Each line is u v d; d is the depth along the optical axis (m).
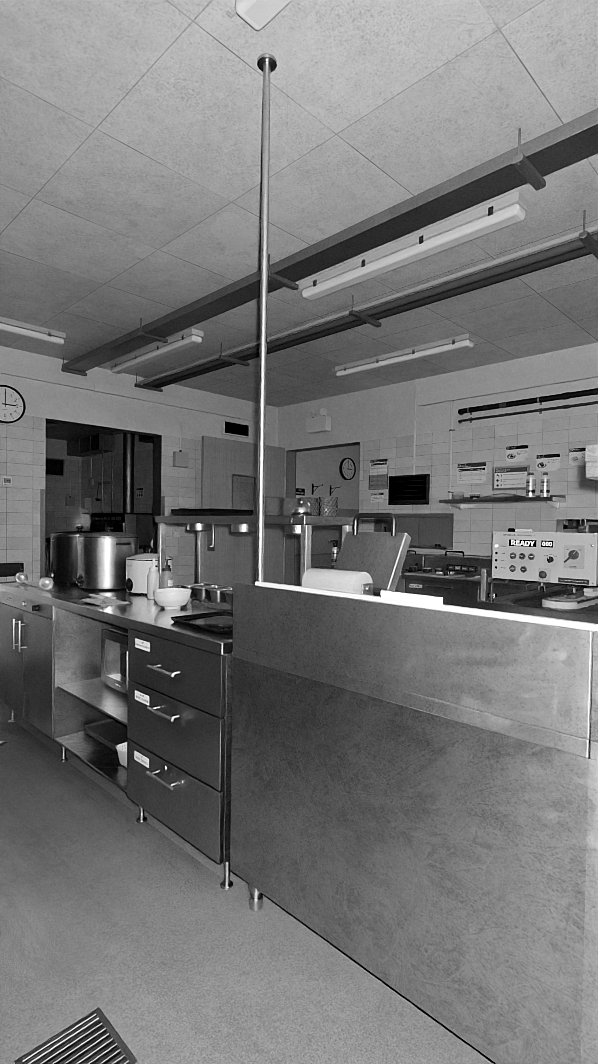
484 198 2.148
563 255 2.630
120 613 2.310
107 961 1.540
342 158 2.069
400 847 1.293
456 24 1.510
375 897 1.346
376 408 5.487
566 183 2.198
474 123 1.879
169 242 2.708
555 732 1.042
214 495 5.661
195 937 1.635
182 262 2.914
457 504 4.801
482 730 1.147
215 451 5.655
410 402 5.206
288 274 2.827
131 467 7.649
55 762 2.805
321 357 4.527
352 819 1.396
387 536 1.793
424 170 2.131
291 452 6.465
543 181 2.014
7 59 1.648
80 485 9.608
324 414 5.911
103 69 1.679
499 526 4.599
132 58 1.637
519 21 1.499
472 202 2.176
